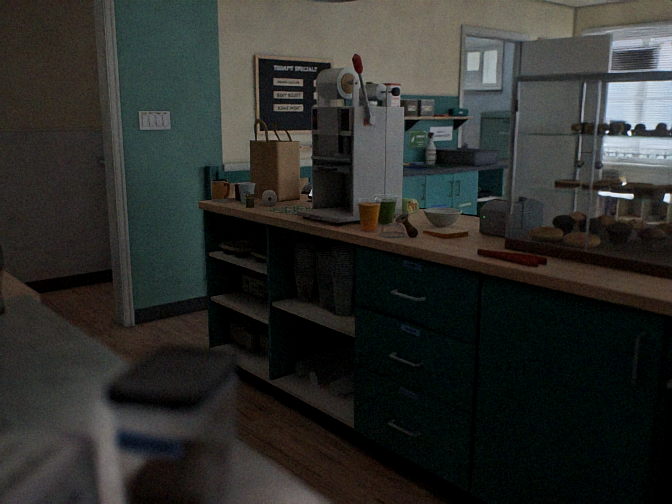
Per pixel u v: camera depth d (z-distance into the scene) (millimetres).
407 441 2398
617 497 1787
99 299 4815
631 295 1669
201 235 4466
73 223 5054
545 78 2012
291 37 4685
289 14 4642
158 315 4347
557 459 1917
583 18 6909
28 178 4790
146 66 4027
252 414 2999
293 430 2850
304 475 2498
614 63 6699
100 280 5263
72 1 4792
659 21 6337
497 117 7764
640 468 1726
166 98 4144
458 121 5906
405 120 5544
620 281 1782
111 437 898
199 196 4408
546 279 1851
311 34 4794
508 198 2172
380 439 2512
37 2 4642
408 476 2494
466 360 2132
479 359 2090
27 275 4894
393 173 2764
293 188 3366
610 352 1746
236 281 3544
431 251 2169
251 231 3555
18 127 4691
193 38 4198
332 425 2867
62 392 1040
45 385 1067
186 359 731
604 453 1799
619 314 1713
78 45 4868
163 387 656
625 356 1716
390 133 2715
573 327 1820
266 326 3529
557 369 1877
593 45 5912
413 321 2292
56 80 4807
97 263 5228
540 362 1917
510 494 2067
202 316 4427
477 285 2056
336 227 2594
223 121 4436
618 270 1906
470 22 5913
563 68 6161
